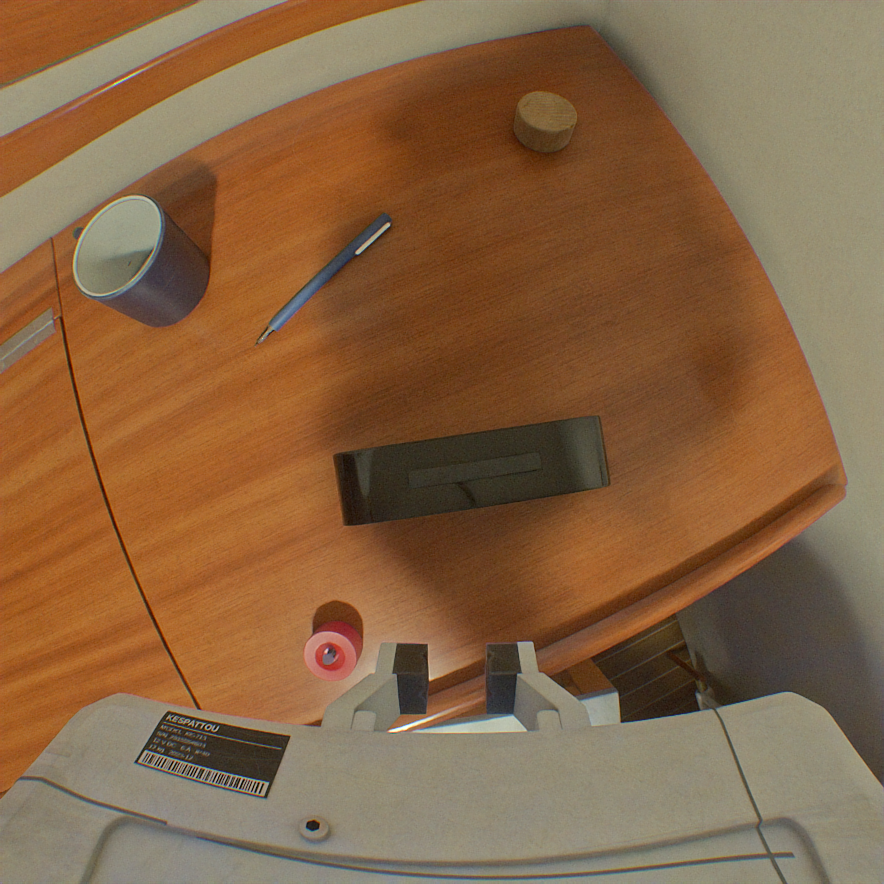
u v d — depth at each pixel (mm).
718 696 996
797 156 305
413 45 394
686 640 1107
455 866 78
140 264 384
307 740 108
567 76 408
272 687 373
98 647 372
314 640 348
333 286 392
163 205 396
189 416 385
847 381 371
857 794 78
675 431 389
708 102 364
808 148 290
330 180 398
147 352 388
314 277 385
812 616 544
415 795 94
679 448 388
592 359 391
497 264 395
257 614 377
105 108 294
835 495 358
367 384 388
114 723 102
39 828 71
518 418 388
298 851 78
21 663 369
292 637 376
